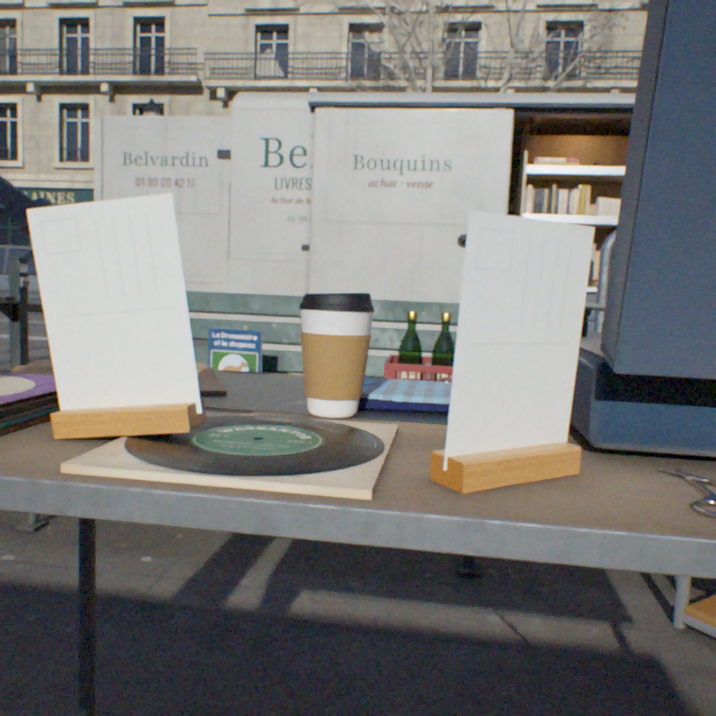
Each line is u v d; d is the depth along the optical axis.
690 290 0.385
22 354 5.800
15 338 5.752
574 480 0.405
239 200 3.644
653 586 1.931
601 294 2.033
